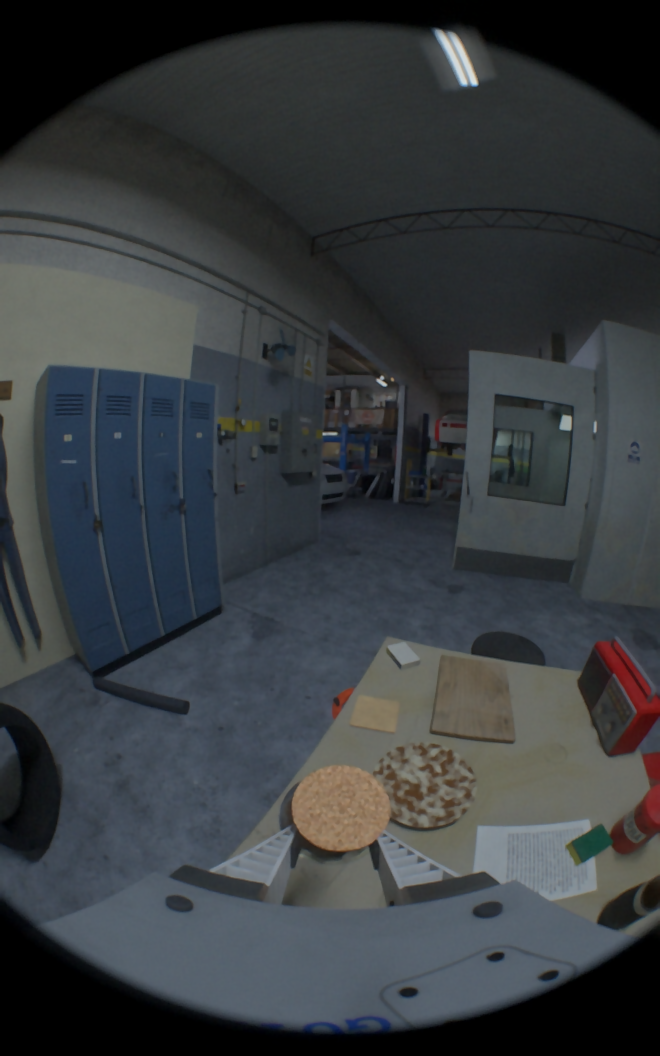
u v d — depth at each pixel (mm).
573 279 2781
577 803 299
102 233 933
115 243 1068
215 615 2274
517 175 1253
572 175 897
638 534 2293
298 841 90
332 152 1374
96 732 966
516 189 1478
